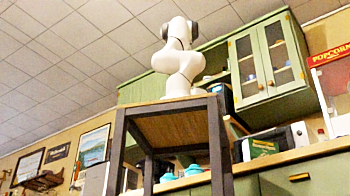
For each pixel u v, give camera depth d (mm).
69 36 2796
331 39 2444
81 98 3539
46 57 3016
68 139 3928
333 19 2517
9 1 2507
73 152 3736
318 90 1799
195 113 1299
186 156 2551
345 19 2454
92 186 2374
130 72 3172
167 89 1468
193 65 1528
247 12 2561
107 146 3404
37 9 2566
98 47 2900
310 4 2492
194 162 2617
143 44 2862
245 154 1746
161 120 1345
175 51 1568
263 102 2156
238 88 2313
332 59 1829
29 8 2559
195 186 1831
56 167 3795
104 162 2426
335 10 2521
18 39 2834
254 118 2312
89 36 2792
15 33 2777
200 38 2794
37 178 3565
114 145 1187
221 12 2564
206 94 1211
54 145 4051
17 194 4018
